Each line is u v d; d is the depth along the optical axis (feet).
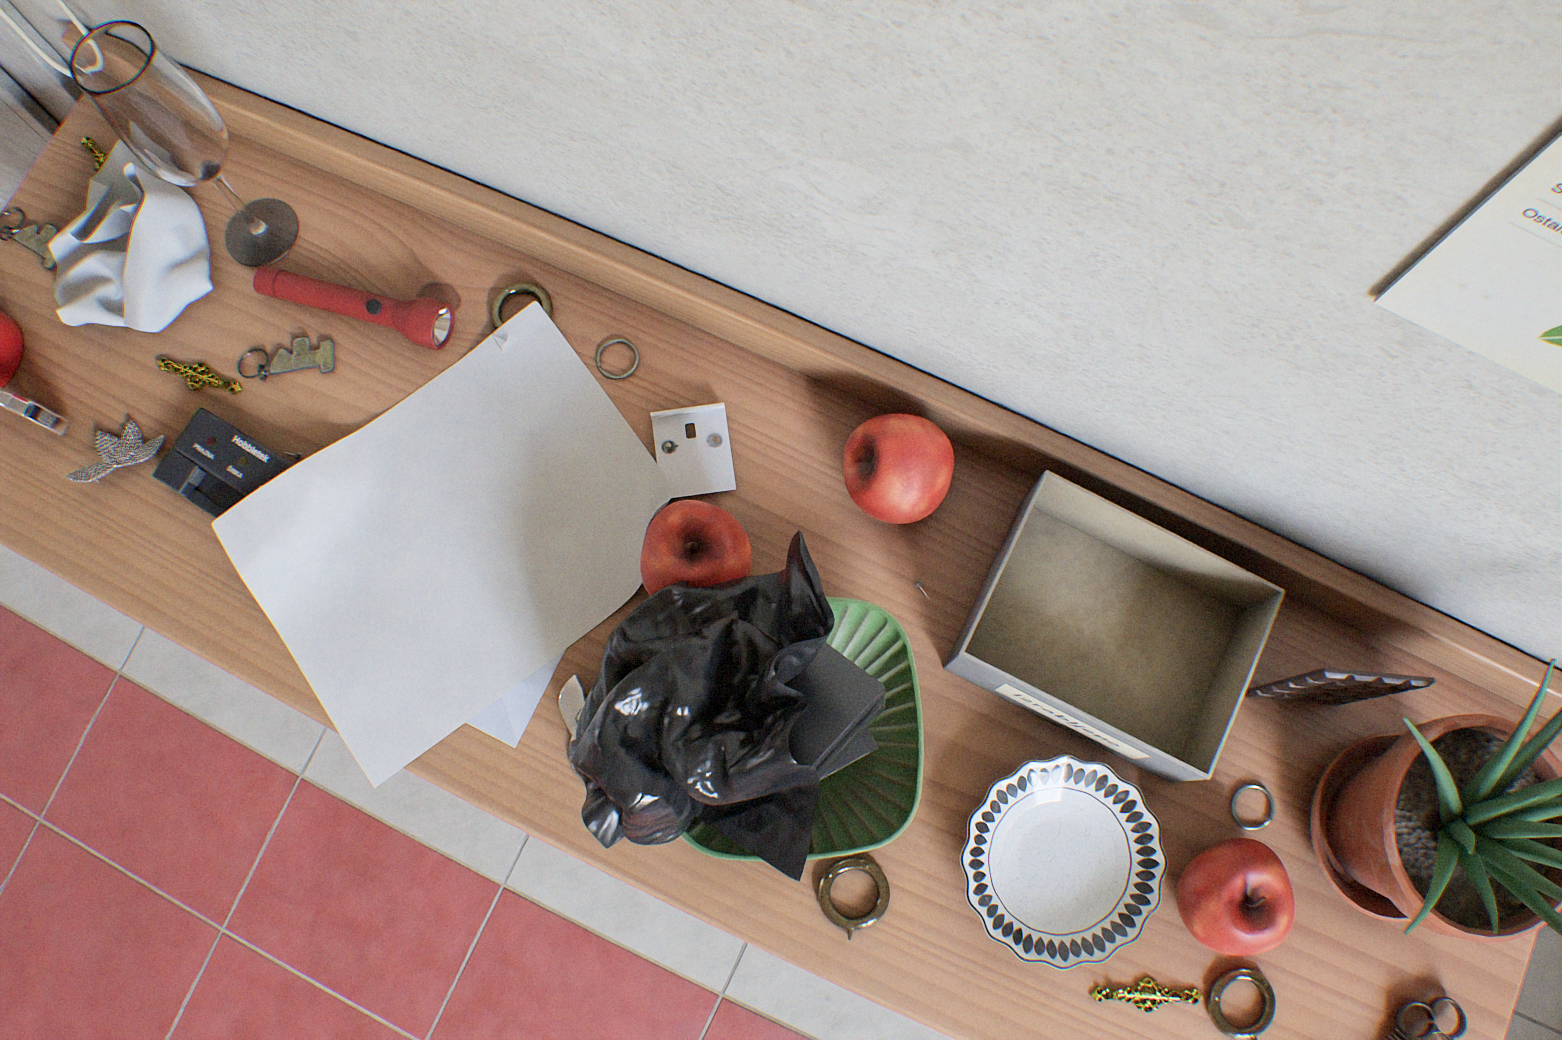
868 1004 4.753
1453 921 1.907
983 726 2.382
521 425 2.535
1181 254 1.605
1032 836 2.312
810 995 4.761
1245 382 1.847
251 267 2.633
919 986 2.253
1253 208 1.434
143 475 2.504
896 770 2.256
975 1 1.318
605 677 2.196
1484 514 1.852
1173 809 2.341
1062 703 2.166
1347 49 1.120
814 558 2.468
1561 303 1.284
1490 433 1.628
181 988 4.728
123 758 4.971
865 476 2.348
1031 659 2.409
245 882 4.851
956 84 1.484
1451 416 1.640
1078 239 1.695
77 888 4.825
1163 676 2.401
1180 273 1.651
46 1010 4.692
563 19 1.746
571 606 2.435
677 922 4.831
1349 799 2.188
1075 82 1.373
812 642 1.962
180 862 4.862
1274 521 2.289
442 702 2.383
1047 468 2.424
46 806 4.917
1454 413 1.629
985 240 1.821
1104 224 1.628
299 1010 4.717
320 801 4.939
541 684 2.396
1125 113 1.383
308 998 4.730
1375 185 1.283
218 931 4.792
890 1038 4.718
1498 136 1.123
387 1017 4.717
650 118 1.928
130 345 2.583
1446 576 2.135
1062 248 1.739
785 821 2.055
